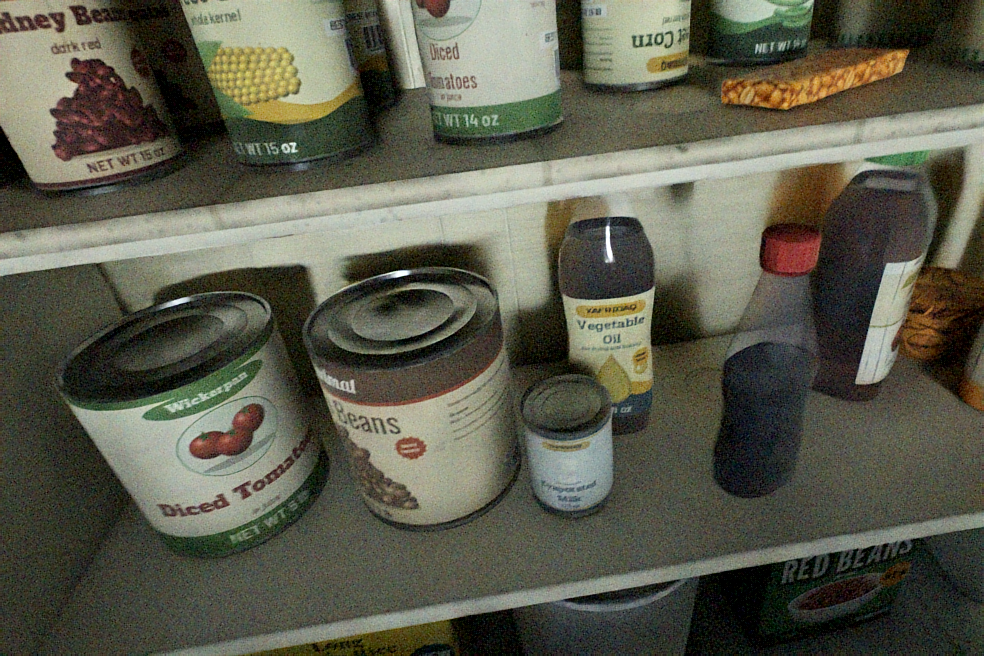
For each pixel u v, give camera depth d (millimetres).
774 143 269
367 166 284
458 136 300
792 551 443
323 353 419
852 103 296
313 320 461
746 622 706
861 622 712
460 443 445
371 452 442
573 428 438
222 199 258
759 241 650
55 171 282
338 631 426
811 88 297
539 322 670
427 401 413
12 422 438
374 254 601
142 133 294
